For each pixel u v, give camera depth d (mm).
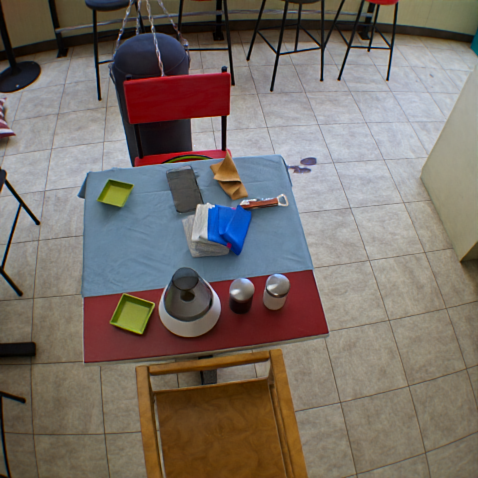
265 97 2638
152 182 1251
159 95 1463
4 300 1776
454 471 1442
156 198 1219
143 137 1726
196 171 1278
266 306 1052
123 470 1424
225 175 1266
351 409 1615
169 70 1494
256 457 1044
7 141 2333
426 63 3054
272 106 2592
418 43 3230
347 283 1940
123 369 1657
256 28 2623
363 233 2100
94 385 1608
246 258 1127
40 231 1997
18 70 2637
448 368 1719
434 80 2925
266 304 1043
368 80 2831
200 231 1125
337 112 2603
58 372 1621
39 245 1952
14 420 1476
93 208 1188
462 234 1987
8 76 2636
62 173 2209
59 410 1531
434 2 3002
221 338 1002
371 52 3053
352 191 2248
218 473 1014
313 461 1491
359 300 1894
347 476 1456
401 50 3123
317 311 1054
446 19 3159
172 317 946
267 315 1041
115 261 1098
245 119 2510
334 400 1635
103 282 1062
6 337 1679
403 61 3028
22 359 1633
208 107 1540
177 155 1716
